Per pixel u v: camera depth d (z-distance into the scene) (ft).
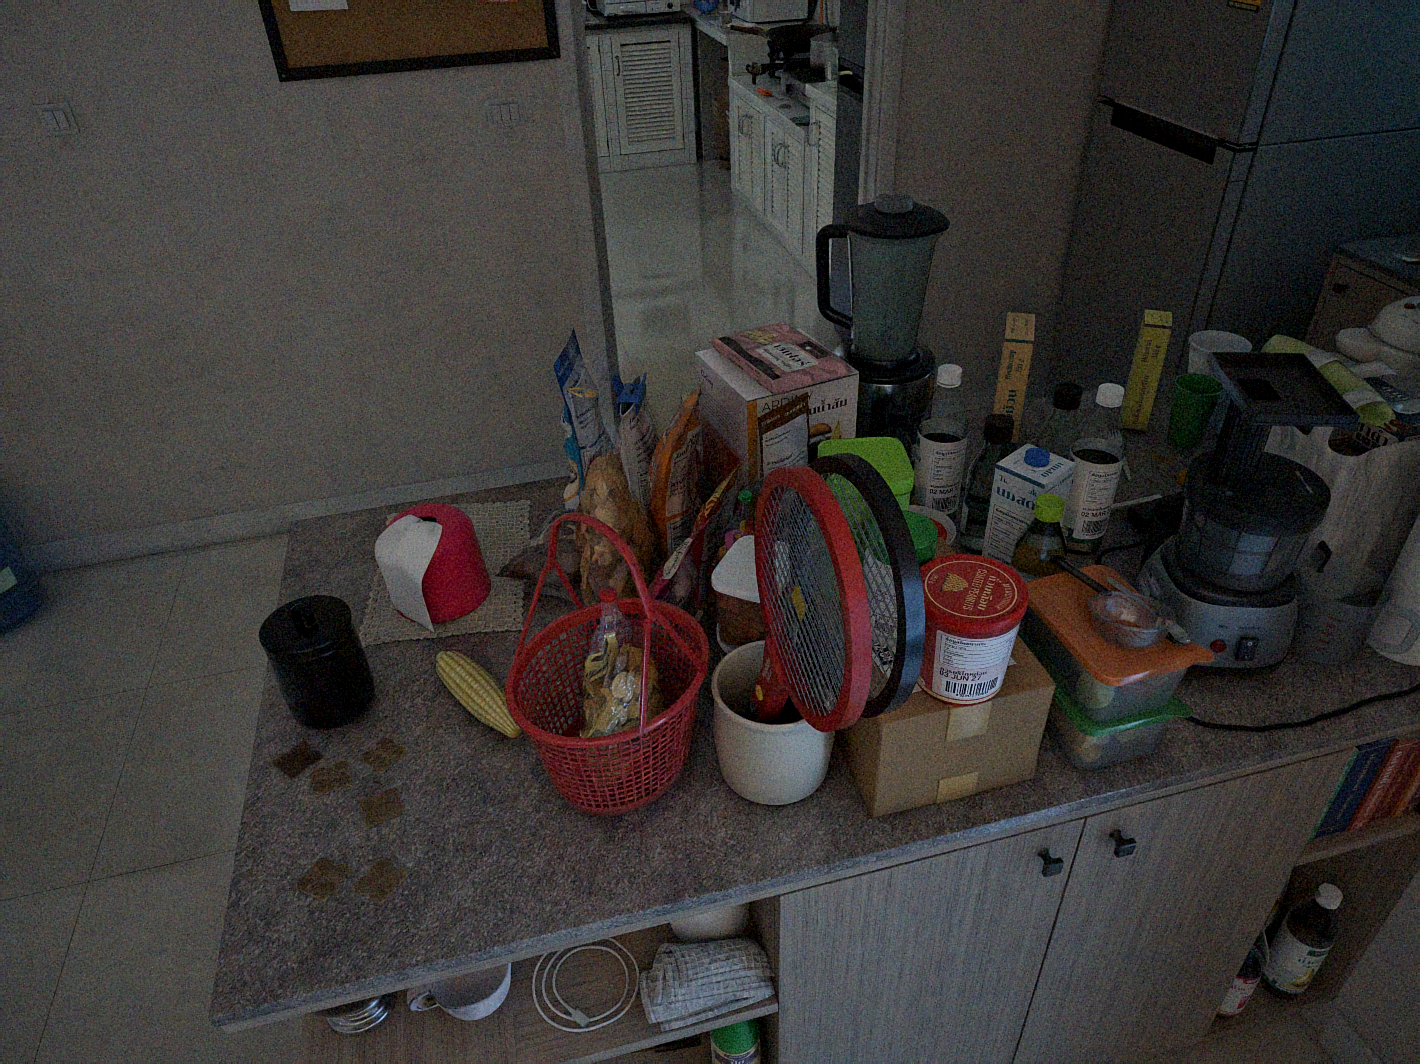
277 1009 3.039
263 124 7.945
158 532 9.678
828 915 3.564
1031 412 5.867
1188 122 8.152
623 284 15.284
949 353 10.926
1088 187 9.632
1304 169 7.985
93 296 8.345
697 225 17.466
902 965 3.916
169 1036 5.789
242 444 9.430
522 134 8.495
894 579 2.402
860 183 9.801
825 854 3.389
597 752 3.231
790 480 2.562
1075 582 3.718
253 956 3.143
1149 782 3.594
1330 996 5.352
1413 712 3.826
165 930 6.365
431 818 3.569
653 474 4.523
